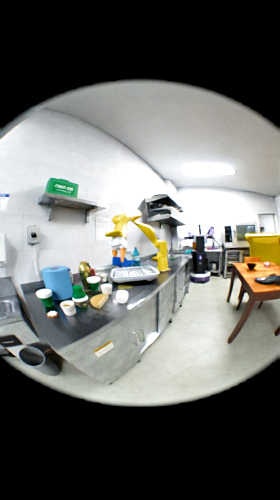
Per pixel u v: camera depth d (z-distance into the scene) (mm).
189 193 3491
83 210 1054
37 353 265
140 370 415
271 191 1681
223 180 2363
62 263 860
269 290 451
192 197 3457
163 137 1249
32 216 639
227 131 620
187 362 453
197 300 1687
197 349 609
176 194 3587
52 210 758
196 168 2142
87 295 606
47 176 677
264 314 699
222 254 3091
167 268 1166
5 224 449
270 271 756
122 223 654
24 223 586
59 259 840
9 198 440
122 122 876
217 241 3164
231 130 552
